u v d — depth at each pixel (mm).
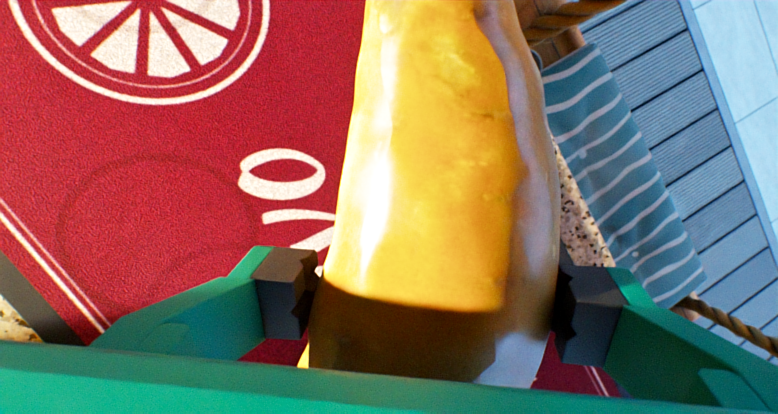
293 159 180
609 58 1301
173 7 162
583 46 537
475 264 74
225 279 87
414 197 74
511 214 74
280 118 177
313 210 185
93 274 166
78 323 167
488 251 74
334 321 85
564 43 559
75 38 155
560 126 518
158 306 78
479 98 71
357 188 80
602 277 88
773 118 1507
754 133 1492
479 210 73
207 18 165
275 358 189
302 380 52
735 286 1562
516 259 75
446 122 72
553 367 230
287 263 94
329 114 182
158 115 165
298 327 93
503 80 72
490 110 72
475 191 73
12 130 153
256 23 170
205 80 168
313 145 182
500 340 77
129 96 161
